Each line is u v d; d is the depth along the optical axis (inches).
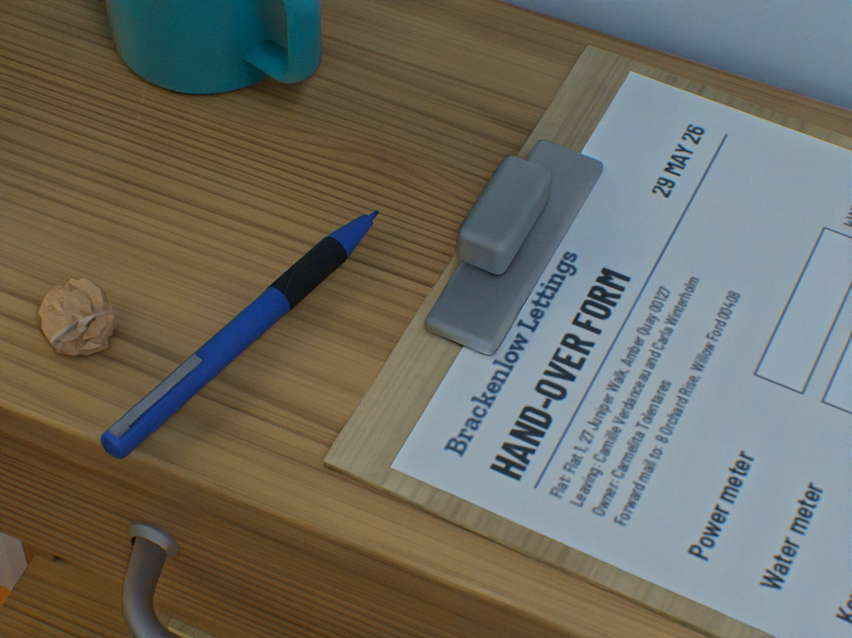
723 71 28.83
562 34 29.27
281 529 23.90
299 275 25.52
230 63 27.63
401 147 27.66
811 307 25.68
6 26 29.10
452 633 25.12
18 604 49.62
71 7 29.41
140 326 25.44
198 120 27.92
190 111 28.03
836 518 23.53
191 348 25.22
